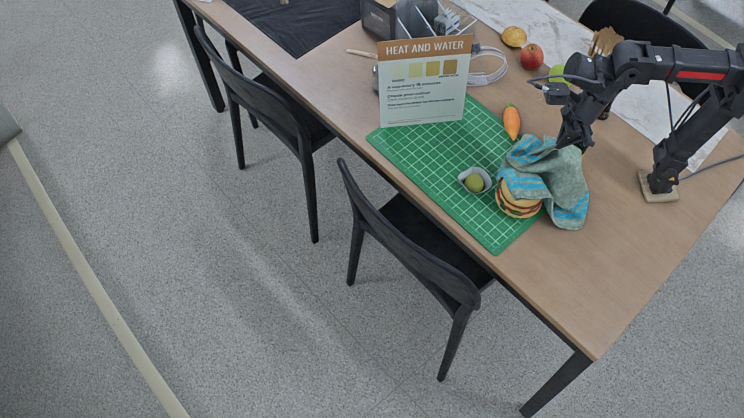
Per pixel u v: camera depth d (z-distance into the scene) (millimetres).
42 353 1985
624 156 1400
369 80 1572
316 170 2325
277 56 1642
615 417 1759
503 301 1997
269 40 1679
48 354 1982
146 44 2786
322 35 1674
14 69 2789
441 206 1355
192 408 1866
